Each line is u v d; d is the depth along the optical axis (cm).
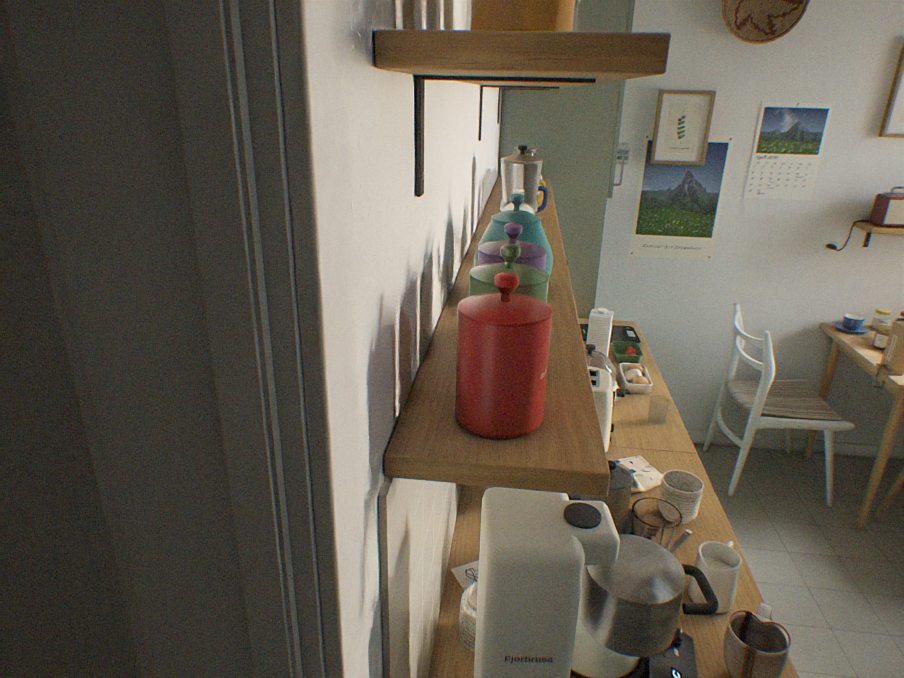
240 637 39.6
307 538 35.9
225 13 25.0
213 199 27.7
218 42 25.3
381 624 59.6
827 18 257.8
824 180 280.8
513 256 65.4
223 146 26.8
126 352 32.7
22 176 45.0
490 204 177.2
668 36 40.0
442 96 77.7
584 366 73.1
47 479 55.4
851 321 286.8
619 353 219.3
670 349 319.3
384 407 54.4
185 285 30.8
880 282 294.3
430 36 41.7
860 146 273.9
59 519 57.1
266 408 31.8
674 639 100.1
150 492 36.1
